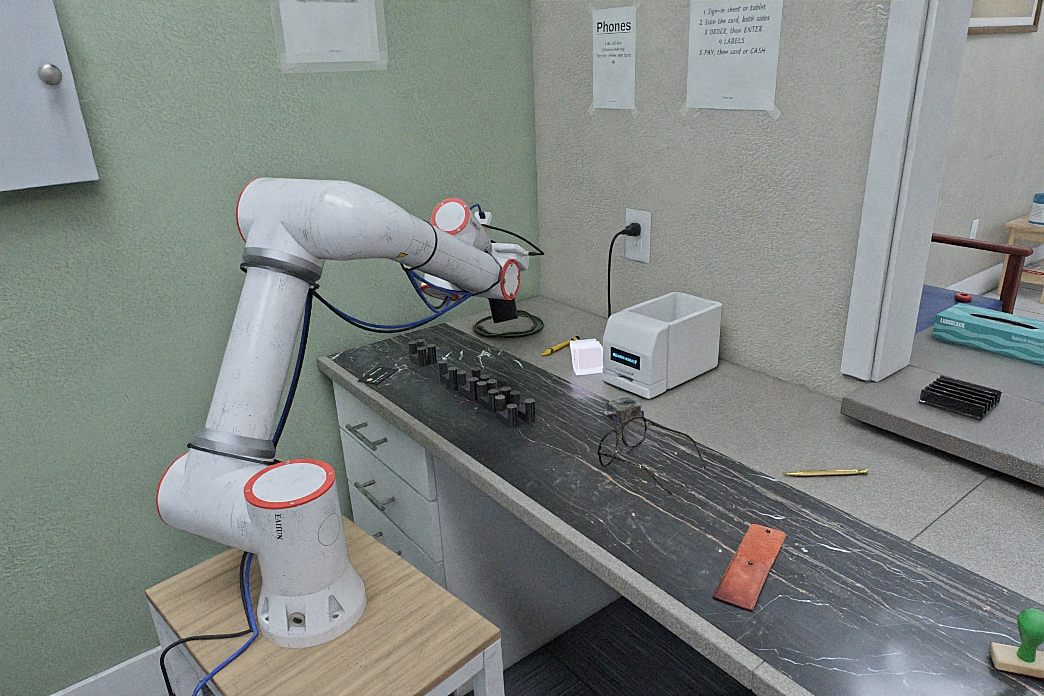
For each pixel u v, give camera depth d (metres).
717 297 1.617
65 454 1.472
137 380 1.517
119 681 1.661
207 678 0.922
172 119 1.423
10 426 1.399
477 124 1.849
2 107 1.195
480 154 1.879
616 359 1.498
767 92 1.389
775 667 0.826
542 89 1.899
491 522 1.611
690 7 1.476
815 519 1.079
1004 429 1.186
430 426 1.399
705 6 1.448
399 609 1.027
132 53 1.352
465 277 1.257
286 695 0.895
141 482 1.581
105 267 1.423
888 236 1.264
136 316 1.482
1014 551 0.997
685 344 1.492
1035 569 0.962
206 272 1.542
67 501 1.499
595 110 1.766
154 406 1.553
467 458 1.285
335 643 0.972
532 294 2.121
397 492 1.617
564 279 2.033
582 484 1.191
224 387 1.018
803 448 1.271
